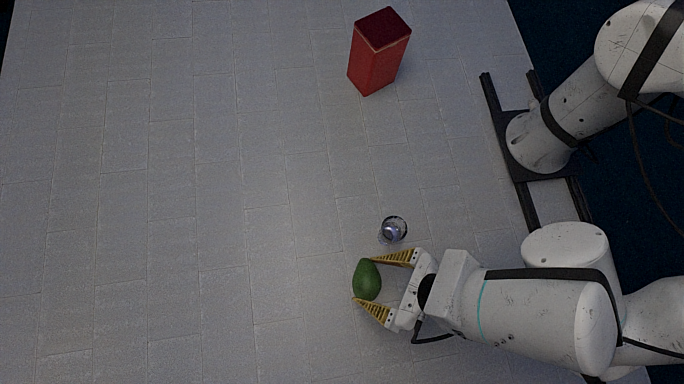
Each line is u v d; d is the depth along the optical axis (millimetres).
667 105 2133
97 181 726
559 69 2136
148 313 655
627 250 1790
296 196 757
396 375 662
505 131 831
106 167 737
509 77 919
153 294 667
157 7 883
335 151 800
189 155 764
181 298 669
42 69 797
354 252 730
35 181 713
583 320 339
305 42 891
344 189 773
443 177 806
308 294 695
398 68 829
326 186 771
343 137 814
